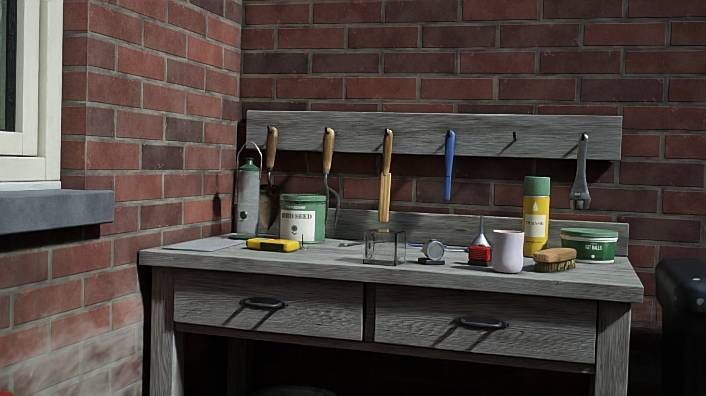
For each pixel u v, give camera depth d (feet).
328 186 7.865
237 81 8.039
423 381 7.661
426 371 7.650
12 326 4.964
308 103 7.894
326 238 7.777
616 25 7.051
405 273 5.713
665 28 6.937
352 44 7.745
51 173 5.572
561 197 7.236
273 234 7.954
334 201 7.853
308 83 7.887
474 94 7.427
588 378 7.224
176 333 6.418
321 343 6.035
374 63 7.689
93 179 5.724
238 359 7.853
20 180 5.268
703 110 6.873
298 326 6.031
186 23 6.955
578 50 7.149
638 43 7.004
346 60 7.768
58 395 5.444
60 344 5.440
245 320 6.154
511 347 5.582
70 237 5.494
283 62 7.954
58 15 5.568
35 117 5.481
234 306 6.177
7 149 5.226
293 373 8.041
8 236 4.892
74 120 5.631
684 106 6.915
